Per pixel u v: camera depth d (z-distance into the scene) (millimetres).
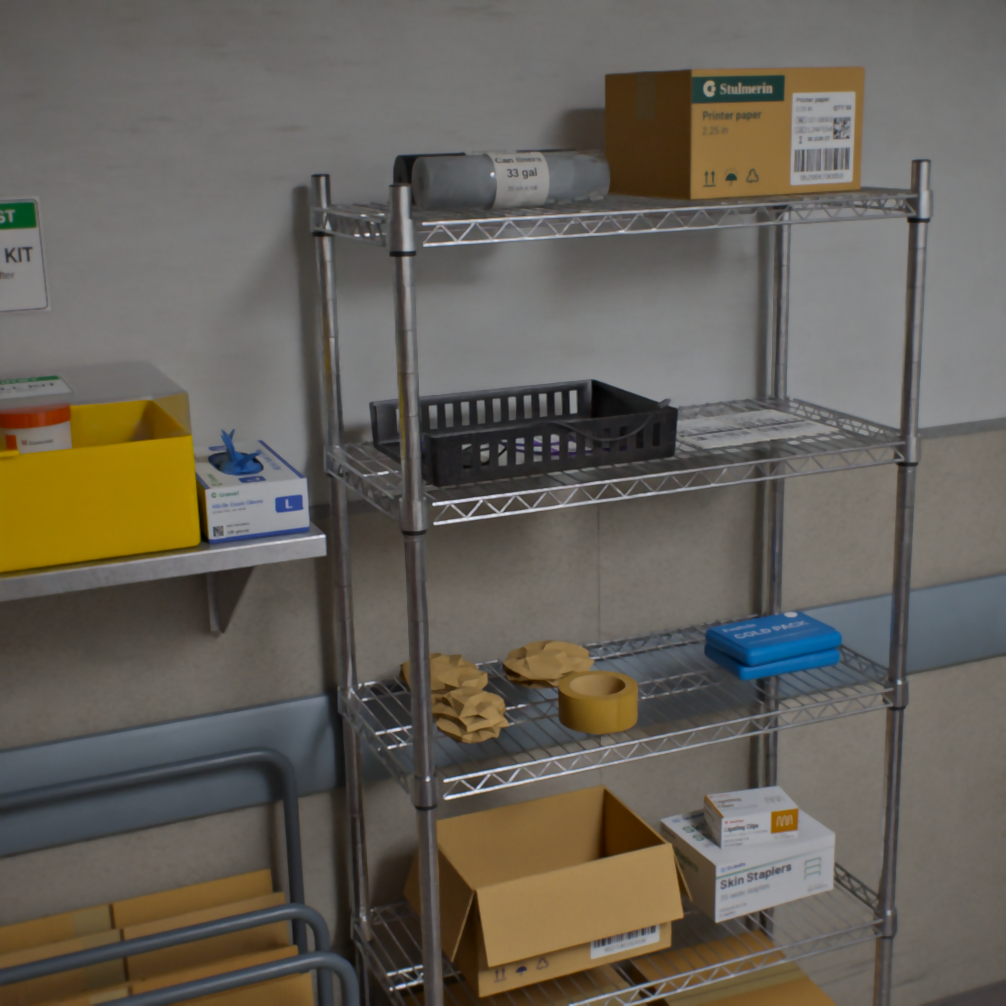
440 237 2107
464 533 2229
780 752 2561
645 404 2016
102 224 1924
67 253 1915
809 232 2343
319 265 1991
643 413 1915
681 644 2403
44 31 1844
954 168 2422
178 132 1934
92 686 2060
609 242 2212
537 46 2097
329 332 2013
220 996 2034
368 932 2249
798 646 2155
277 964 1905
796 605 2502
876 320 2432
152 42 1896
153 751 2095
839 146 1962
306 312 2056
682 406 2276
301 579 2144
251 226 1999
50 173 1885
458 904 2032
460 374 2167
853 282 2397
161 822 2128
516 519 2257
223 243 1990
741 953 2455
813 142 1942
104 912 2101
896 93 2346
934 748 2698
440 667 2096
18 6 1826
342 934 2307
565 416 2152
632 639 2350
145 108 1911
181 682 2109
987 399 2560
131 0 1875
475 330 2161
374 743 2006
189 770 2075
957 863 2788
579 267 2202
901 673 2125
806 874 2266
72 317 1936
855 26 2289
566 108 2136
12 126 1855
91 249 1926
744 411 2373
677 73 1869
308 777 2198
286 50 1964
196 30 1914
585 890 2052
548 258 2179
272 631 2145
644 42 2159
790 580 2485
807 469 2446
